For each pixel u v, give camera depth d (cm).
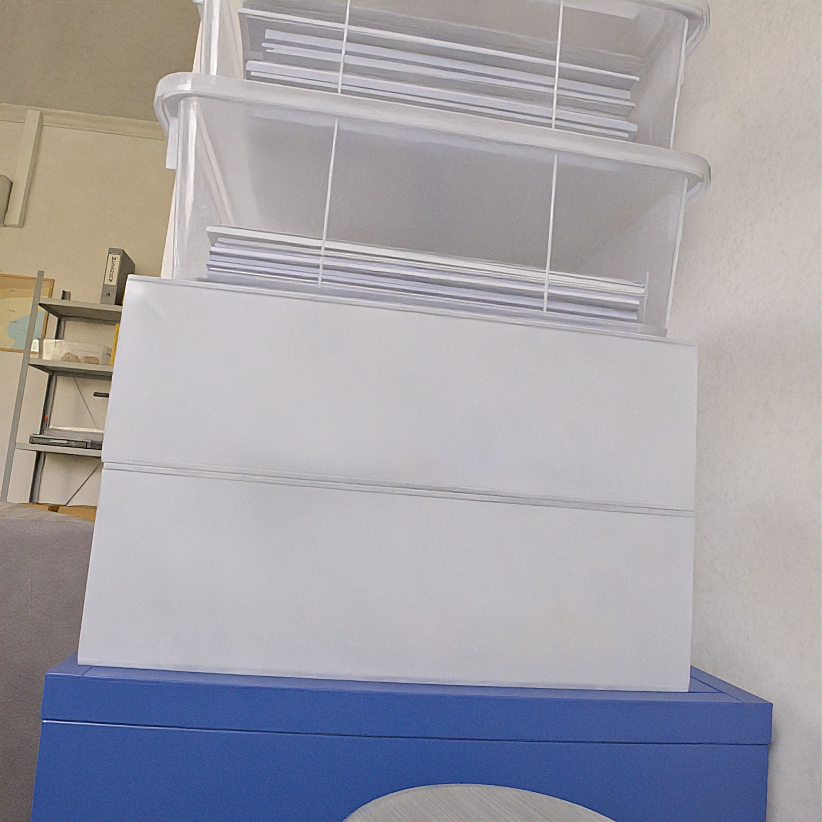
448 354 40.6
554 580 39.8
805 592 39.2
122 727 33.9
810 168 42.3
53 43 331.0
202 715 34.4
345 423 39.2
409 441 52.5
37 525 84.5
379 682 37.5
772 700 40.9
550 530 40.2
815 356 40.4
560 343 41.7
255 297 39.5
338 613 37.8
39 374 379.3
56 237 390.9
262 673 36.7
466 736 36.1
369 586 38.2
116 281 360.2
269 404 66.1
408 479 52.1
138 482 37.1
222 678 35.6
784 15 46.1
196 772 34.1
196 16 305.1
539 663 40.2
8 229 387.5
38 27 319.0
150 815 33.5
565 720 37.0
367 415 39.5
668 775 37.5
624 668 39.8
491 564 39.4
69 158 398.2
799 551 40.1
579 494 40.6
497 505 39.9
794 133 44.1
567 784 36.6
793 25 45.0
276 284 43.2
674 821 37.2
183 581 36.8
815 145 41.9
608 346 42.6
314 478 38.5
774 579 42.0
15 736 80.3
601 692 38.9
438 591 38.8
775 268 45.0
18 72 358.0
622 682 39.6
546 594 39.7
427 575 38.8
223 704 34.6
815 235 41.3
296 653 37.5
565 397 41.3
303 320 39.7
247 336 39.1
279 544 50.1
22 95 381.0
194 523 37.3
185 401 50.6
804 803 37.1
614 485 41.0
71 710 33.5
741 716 38.5
